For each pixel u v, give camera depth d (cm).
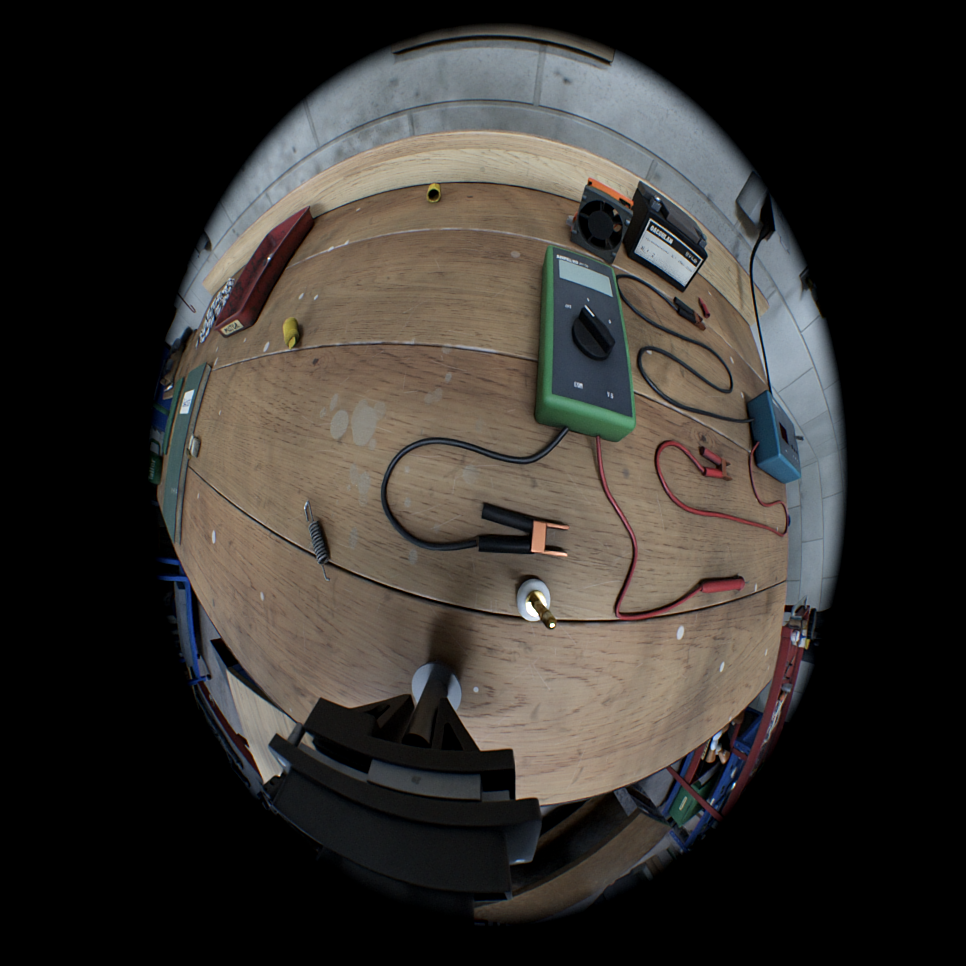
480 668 13.9
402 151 18.6
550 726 13.1
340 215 23.7
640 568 15.6
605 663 14.2
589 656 14.3
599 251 21.3
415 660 13.7
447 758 5.1
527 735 12.9
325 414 16.7
